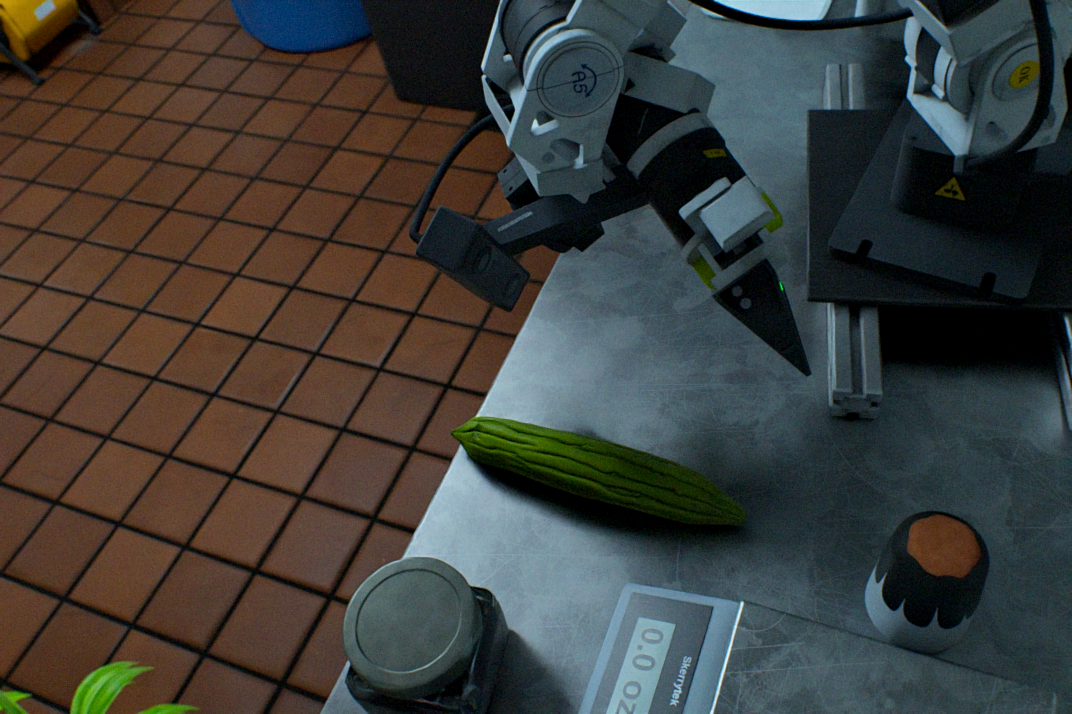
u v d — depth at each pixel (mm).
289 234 2101
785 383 607
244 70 2571
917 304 593
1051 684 469
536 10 451
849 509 544
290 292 1979
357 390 1780
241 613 1509
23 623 1548
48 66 2723
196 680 1446
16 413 1854
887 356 611
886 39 763
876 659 439
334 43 2552
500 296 559
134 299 2024
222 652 1470
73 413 1834
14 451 1790
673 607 490
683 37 876
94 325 1988
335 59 2546
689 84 499
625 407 611
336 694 512
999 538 521
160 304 2004
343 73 2498
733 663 446
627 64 496
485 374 1765
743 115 790
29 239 2207
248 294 1989
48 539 1650
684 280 677
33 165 2402
